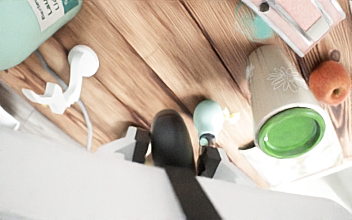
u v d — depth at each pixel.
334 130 0.377
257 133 0.216
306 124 0.201
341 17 0.138
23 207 0.051
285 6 0.130
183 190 0.074
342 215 0.090
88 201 0.061
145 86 0.362
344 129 0.372
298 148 0.225
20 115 0.404
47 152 0.073
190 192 0.074
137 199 0.069
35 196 0.055
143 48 0.312
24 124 0.406
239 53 0.299
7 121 0.334
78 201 0.060
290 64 0.241
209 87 0.348
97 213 0.059
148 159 0.514
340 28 0.244
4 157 0.063
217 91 0.351
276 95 0.203
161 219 0.065
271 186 0.509
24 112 0.414
